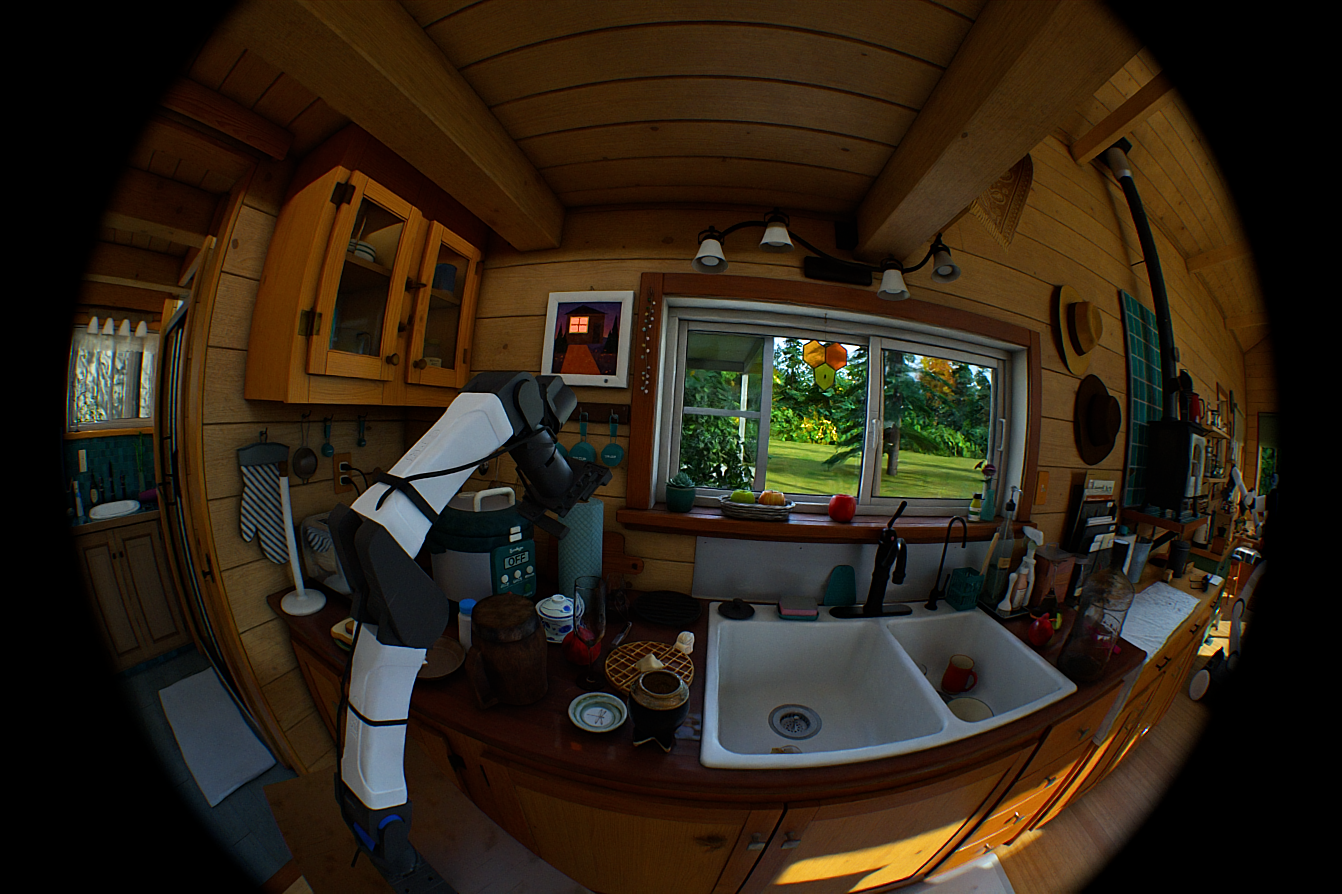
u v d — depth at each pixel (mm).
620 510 972
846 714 691
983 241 850
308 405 686
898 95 408
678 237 971
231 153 220
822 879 398
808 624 832
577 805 443
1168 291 614
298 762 379
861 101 458
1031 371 835
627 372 981
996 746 317
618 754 425
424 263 751
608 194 926
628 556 995
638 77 485
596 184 872
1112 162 524
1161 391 668
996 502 964
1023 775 327
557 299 990
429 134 432
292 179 443
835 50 352
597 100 544
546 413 427
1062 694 327
